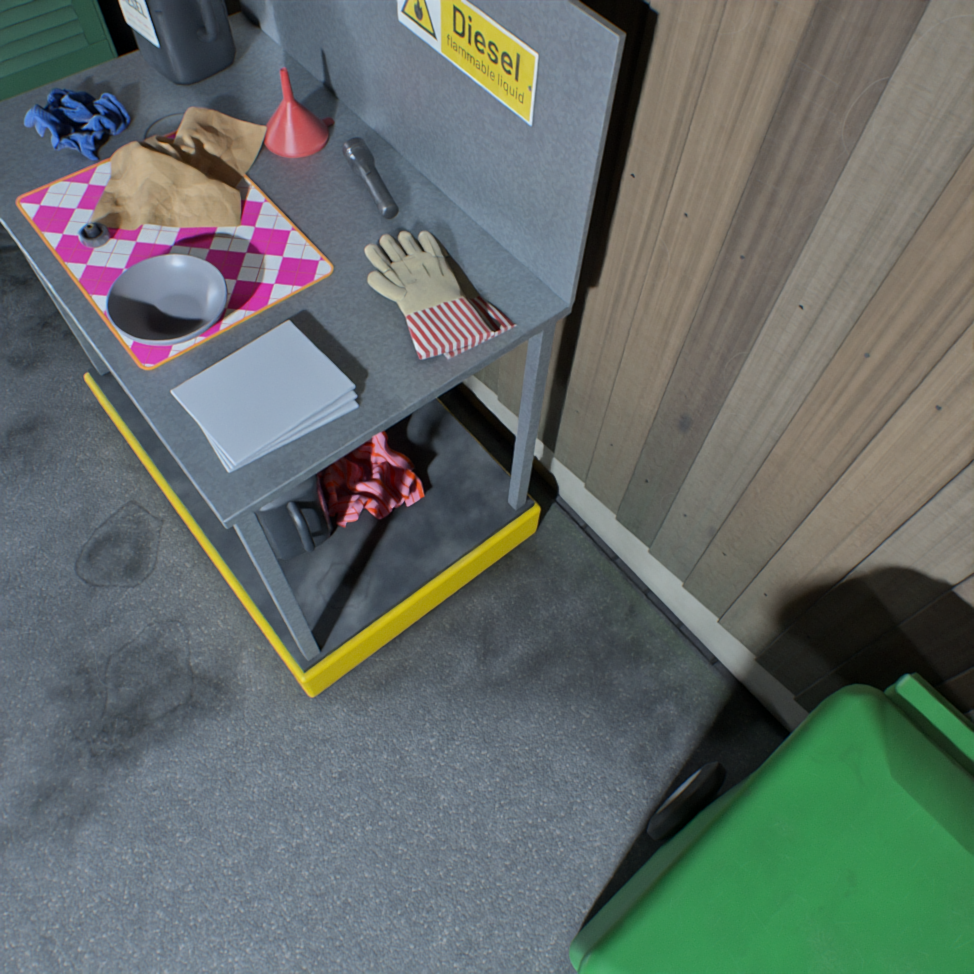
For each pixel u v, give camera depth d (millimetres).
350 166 1343
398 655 1784
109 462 1994
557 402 1718
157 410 1103
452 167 1281
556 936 1526
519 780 1664
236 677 1743
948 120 768
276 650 1777
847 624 1335
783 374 1131
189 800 1614
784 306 1054
